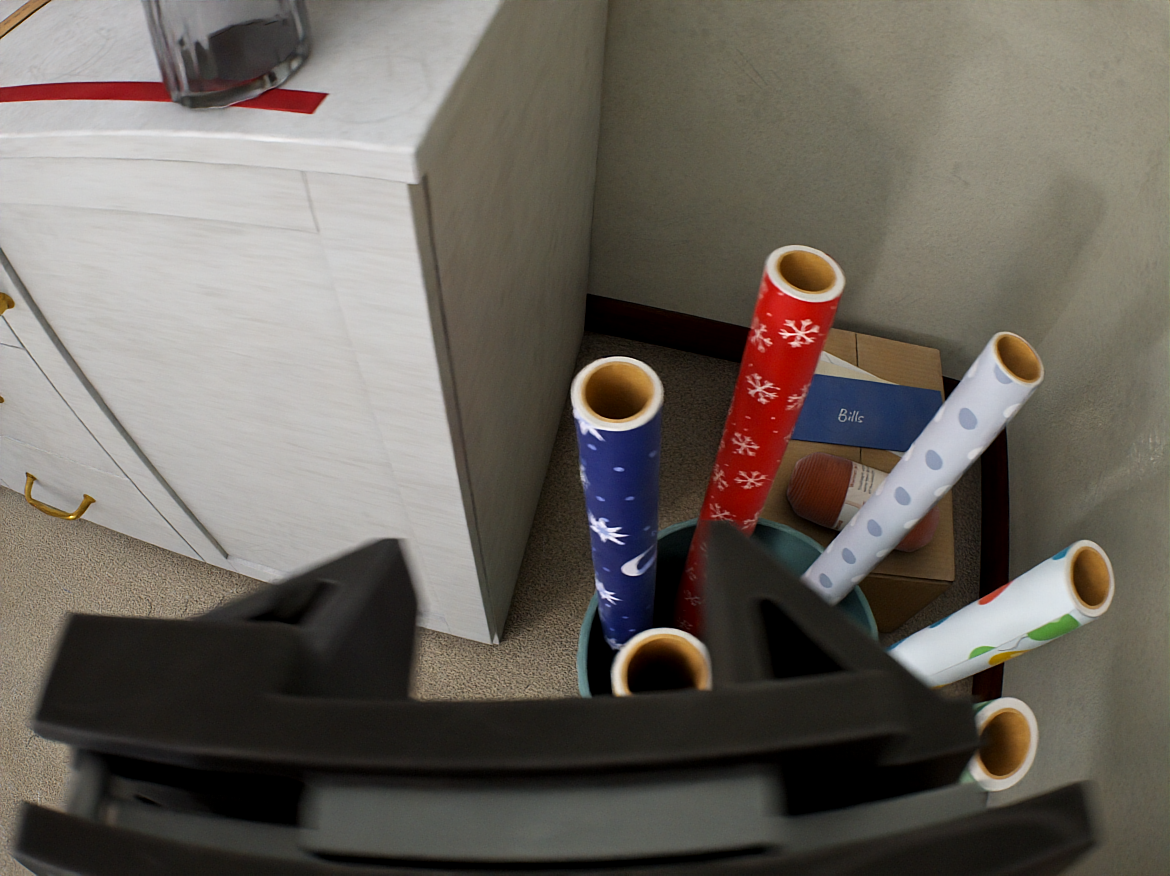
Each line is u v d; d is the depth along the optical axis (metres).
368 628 0.102
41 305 0.567
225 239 0.443
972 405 0.467
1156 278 0.757
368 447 0.639
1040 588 0.391
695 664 0.370
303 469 0.713
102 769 0.070
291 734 0.068
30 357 0.645
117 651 0.076
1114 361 0.864
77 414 0.734
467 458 0.642
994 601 0.441
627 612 0.638
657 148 1.027
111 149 0.358
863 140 0.918
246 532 0.934
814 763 0.066
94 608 1.129
